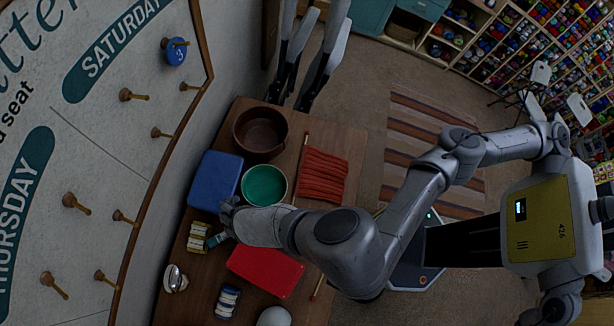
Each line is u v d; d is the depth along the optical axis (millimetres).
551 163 419
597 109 1626
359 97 1846
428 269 1145
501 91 2215
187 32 343
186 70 394
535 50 1575
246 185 618
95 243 247
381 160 1657
